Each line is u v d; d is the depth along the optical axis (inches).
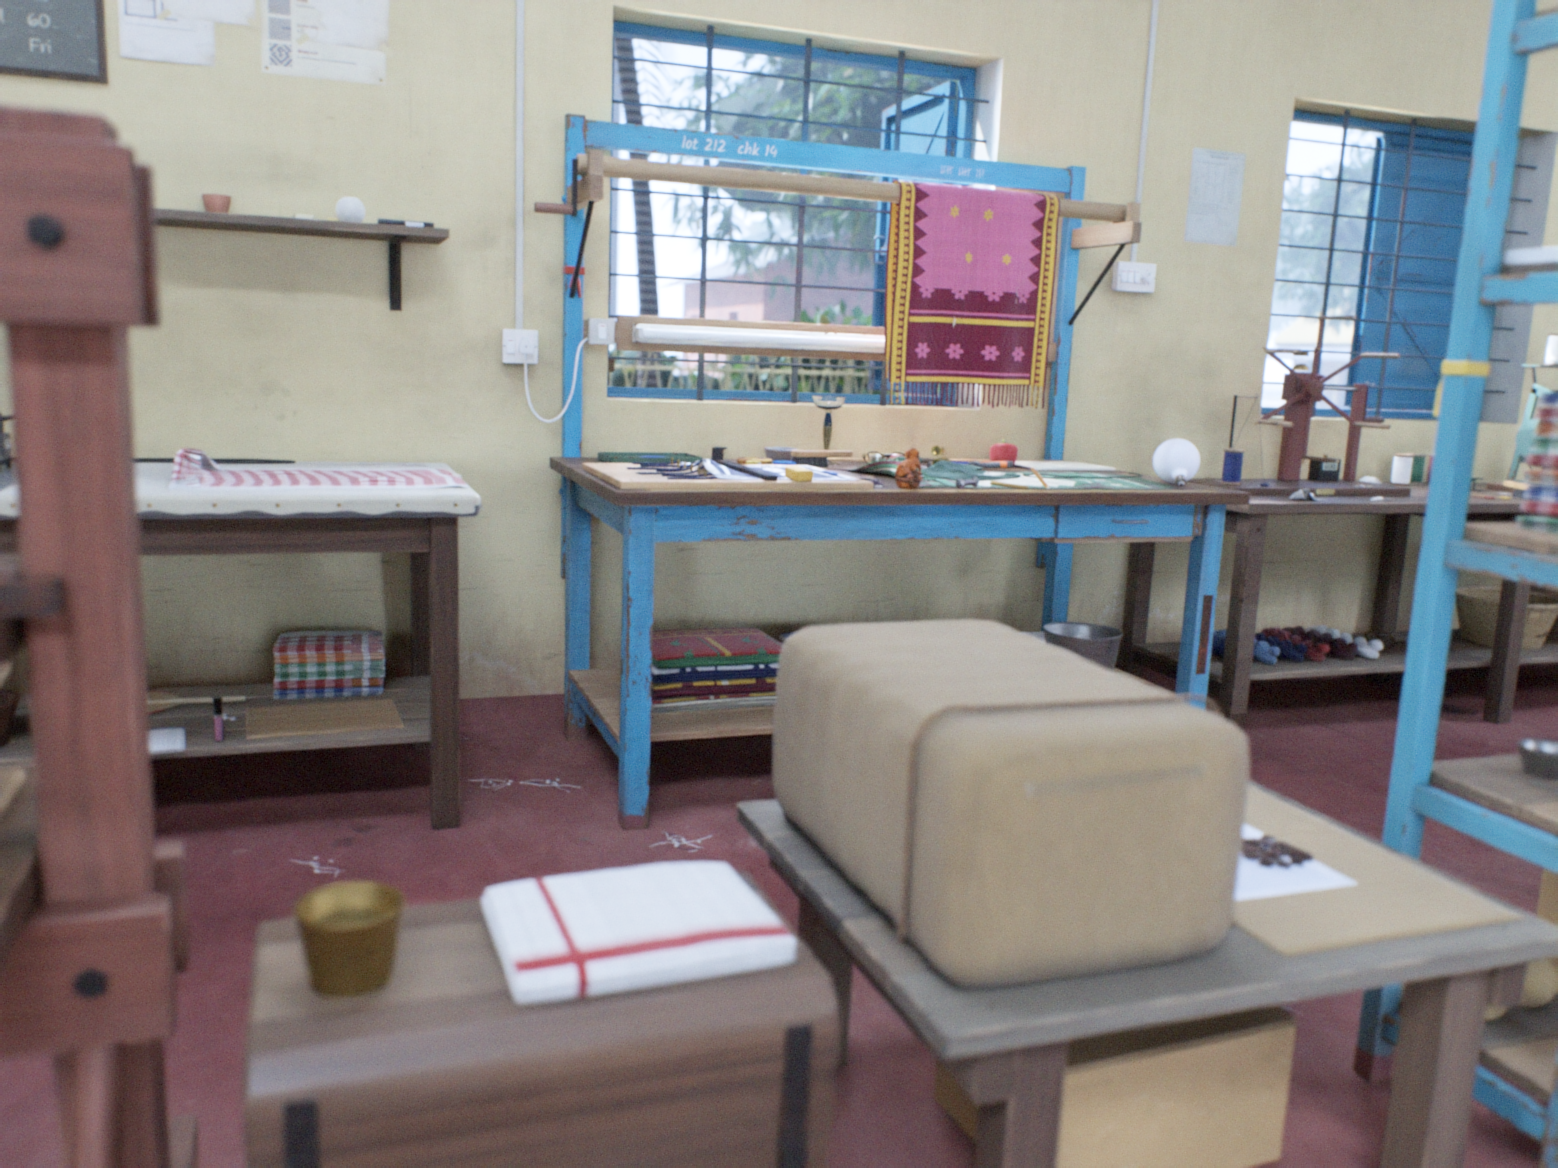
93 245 44.55
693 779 132.06
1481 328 72.35
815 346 147.47
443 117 132.28
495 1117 49.95
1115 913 57.01
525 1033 50.45
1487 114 70.85
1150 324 165.84
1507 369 192.01
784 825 74.82
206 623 133.35
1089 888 56.26
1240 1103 70.21
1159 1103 67.78
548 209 125.65
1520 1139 75.17
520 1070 49.88
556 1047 50.48
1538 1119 69.58
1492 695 166.98
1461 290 72.72
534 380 140.31
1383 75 171.17
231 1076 76.11
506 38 132.97
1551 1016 78.63
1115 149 159.49
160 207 125.01
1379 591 184.39
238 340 129.52
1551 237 186.35
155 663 132.37
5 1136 69.63
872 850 61.81
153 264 50.28
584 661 141.95
